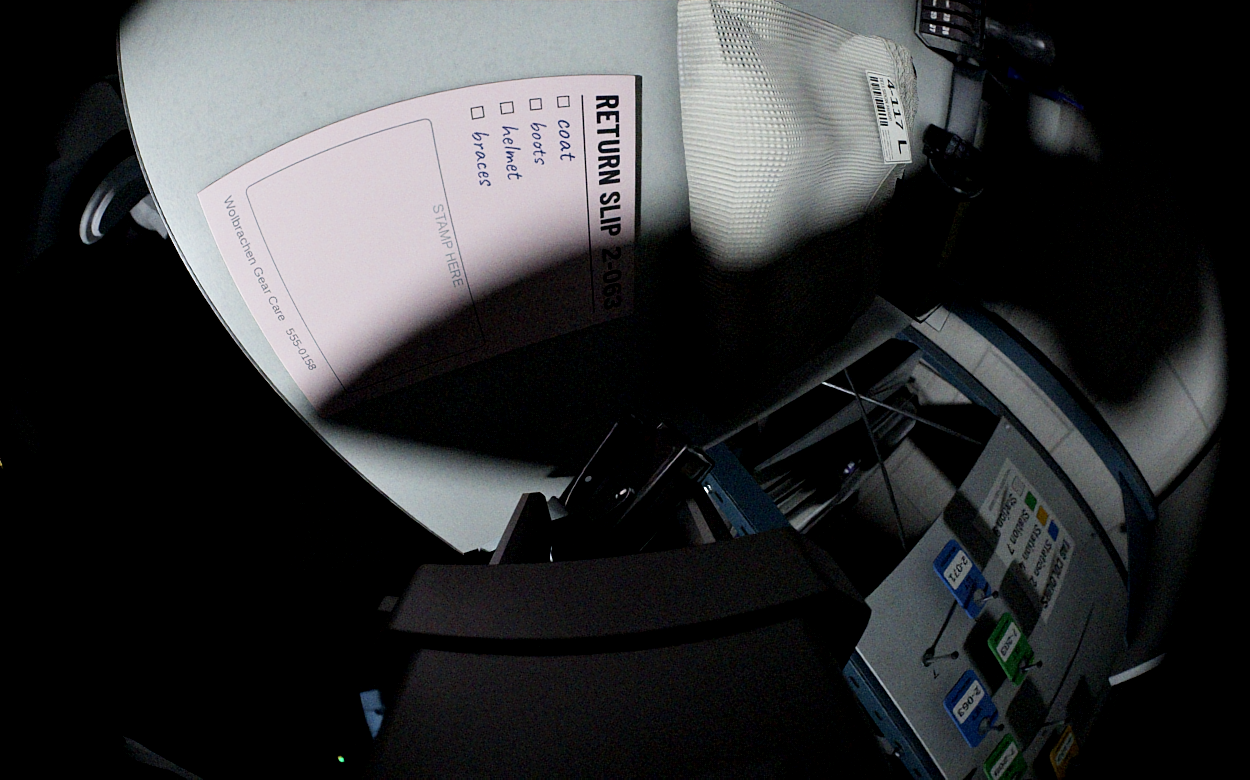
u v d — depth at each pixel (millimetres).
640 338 186
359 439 144
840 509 864
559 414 196
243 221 67
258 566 990
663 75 100
